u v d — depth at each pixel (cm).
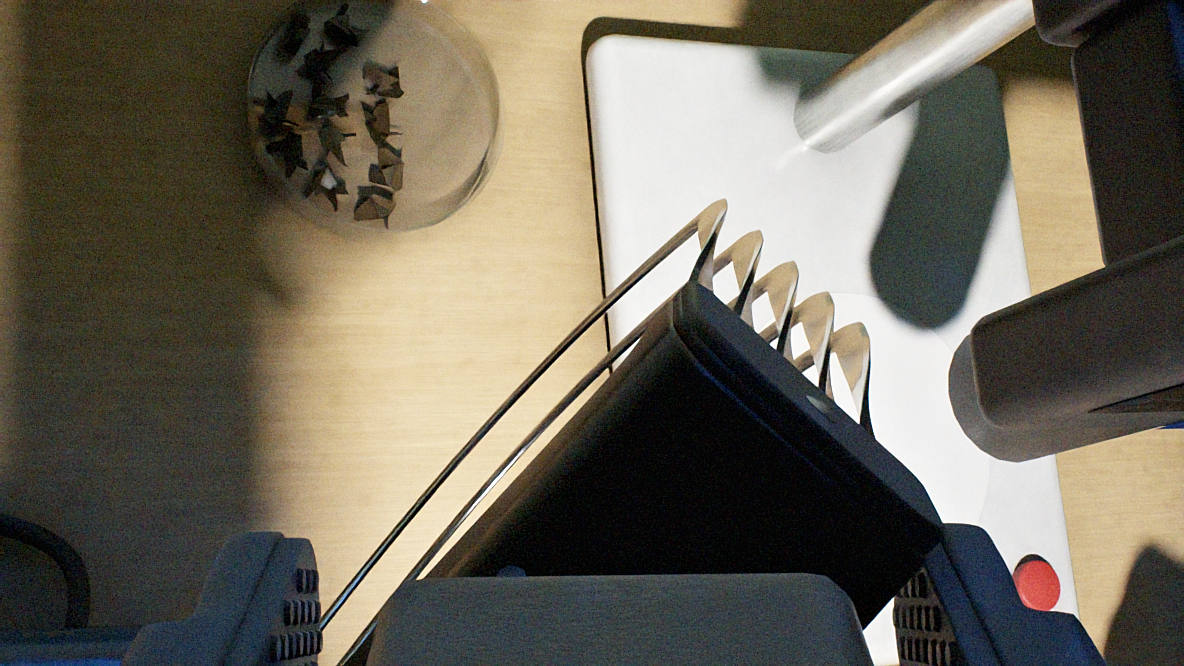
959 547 19.3
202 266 50.7
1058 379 31.5
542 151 56.3
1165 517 62.8
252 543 19.6
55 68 50.4
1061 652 16.8
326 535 50.1
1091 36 42.7
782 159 57.1
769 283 26.1
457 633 10.1
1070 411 32.1
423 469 51.8
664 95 55.9
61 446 47.8
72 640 41.1
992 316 33.8
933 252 58.7
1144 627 61.2
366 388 51.8
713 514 17.6
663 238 54.5
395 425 51.8
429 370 52.7
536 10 57.5
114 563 47.6
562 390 54.4
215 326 50.4
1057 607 57.0
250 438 50.0
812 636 10.0
